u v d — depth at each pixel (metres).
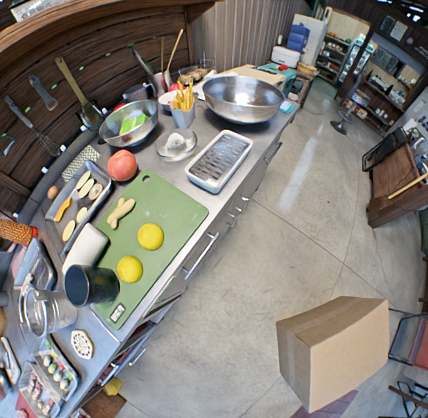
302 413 0.522
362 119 2.044
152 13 0.230
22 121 0.161
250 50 0.875
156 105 0.377
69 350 0.192
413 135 0.601
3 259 0.221
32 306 0.156
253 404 0.638
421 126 0.872
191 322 0.948
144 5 0.164
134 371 0.744
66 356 0.181
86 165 0.369
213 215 0.335
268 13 0.567
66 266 0.212
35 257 0.277
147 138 0.432
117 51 0.285
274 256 1.124
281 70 0.930
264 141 0.421
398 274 0.957
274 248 1.146
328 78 2.891
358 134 1.841
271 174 1.395
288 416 0.529
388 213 0.910
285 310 0.967
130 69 0.391
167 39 0.381
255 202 1.287
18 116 0.141
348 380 0.336
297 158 1.487
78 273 0.209
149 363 0.792
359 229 1.187
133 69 0.400
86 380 0.163
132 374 0.728
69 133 0.361
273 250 1.141
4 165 0.173
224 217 0.627
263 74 0.750
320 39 0.905
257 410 0.601
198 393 0.696
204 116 0.468
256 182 0.936
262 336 0.898
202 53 0.619
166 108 0.443
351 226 1.201
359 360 0.378
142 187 0.349
